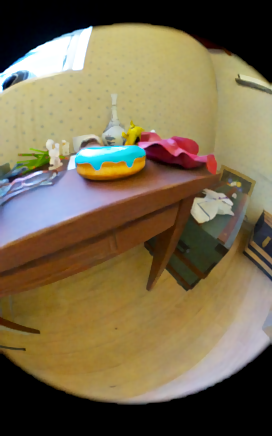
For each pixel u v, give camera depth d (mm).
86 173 117
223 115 752
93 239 154
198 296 572
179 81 423
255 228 727
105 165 108
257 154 631
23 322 304
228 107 626
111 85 330
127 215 106
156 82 394
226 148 958
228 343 202
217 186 752
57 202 94
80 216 81
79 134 421
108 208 91
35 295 521
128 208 103
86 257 164
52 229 72
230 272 655
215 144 1062
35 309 434
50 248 77
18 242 58
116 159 107
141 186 115
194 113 662
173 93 483
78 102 323
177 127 672
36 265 118
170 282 686
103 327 448
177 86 451
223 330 310
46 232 70
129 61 242
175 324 448
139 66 284
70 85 244
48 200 98
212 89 551
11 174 233
